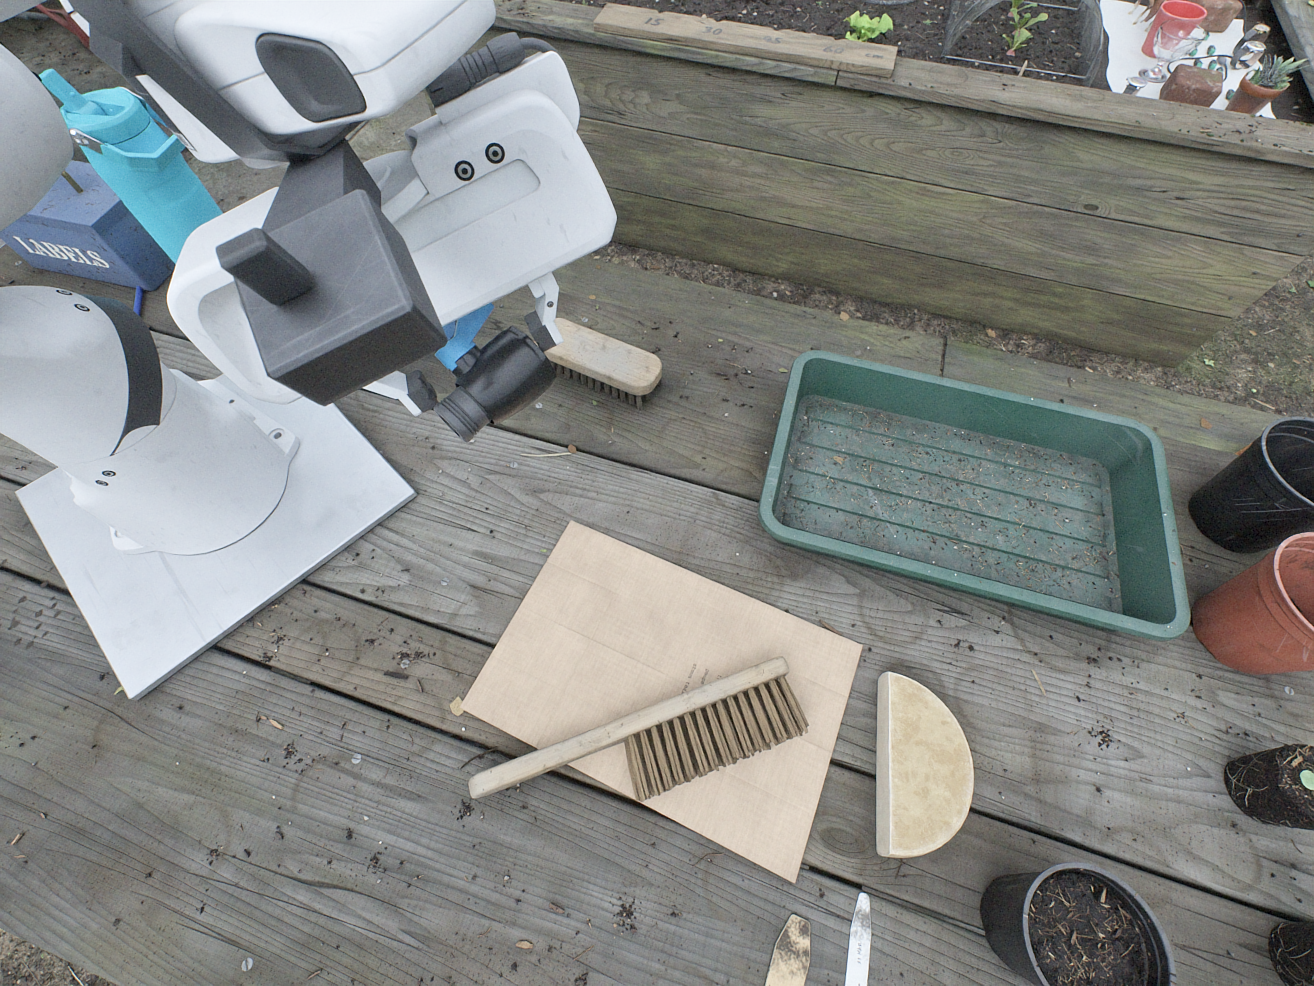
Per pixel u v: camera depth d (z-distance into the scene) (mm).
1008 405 623
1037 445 650
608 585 565
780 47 1398
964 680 528
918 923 440
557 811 474
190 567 562
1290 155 1247
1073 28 1644
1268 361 1779
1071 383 1731
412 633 544
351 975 422
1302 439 558
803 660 531
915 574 523
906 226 1657
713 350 720
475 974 423
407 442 649
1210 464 644
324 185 179
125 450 461
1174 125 1283
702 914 441
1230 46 1600
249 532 579
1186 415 1677
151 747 495
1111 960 375
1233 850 464
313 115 185
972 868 457
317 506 595
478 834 466
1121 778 489
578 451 656
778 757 491
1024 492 620
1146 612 533
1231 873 457
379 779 484
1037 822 473
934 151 1476
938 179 1528
